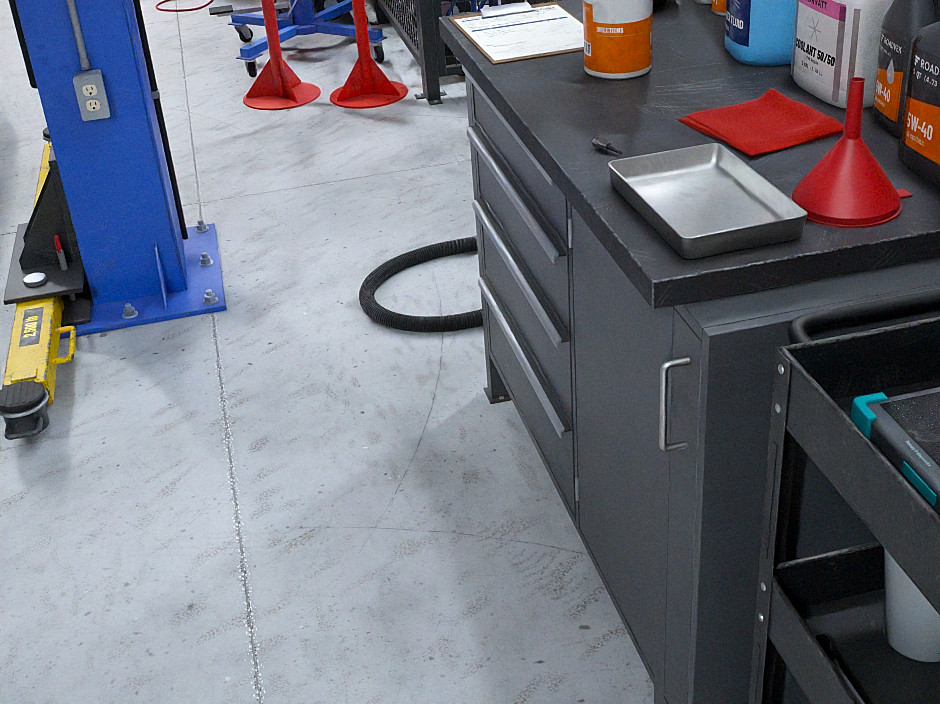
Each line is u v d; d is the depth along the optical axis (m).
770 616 1.500
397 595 2.314
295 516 2.540
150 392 2.994
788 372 1.314
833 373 1.367
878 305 1.416
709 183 1.659
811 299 1.459
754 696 1.595
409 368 3.008
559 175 1.762
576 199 1.697
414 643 2.203
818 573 1.526
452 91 4.720
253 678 2.155
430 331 3.136
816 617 1.536
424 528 2.478
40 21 2.962
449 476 2.621
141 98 3.114
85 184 3.192
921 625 1.511
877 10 1.784
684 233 1.535
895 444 1.262
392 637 2.219
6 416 2.746
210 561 2.435
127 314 3.293
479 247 2.670
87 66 3.020
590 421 2.003
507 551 2.400
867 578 1.552
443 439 2.740
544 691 2.084
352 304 3.308
